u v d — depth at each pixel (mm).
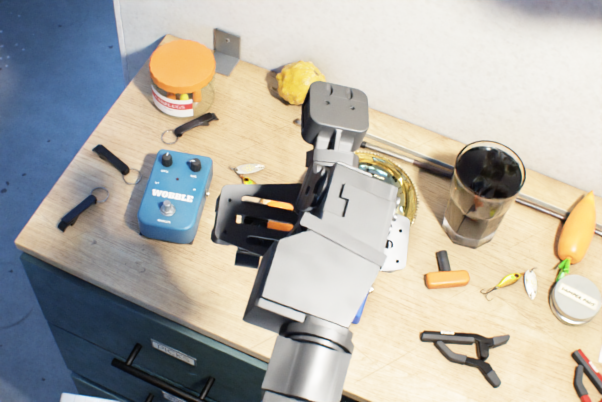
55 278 1114
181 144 1205
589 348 1068
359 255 538
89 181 1161
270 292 511
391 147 1224
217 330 1053
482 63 1107
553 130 1144
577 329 1082
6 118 2288
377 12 1115
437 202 1177
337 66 1227
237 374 1103
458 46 1102
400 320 1076
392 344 1057
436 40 1110
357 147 673
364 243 542
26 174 2192
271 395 501
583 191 1204
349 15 1140
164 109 1217
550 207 1179
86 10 2528
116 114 1227
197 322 1057
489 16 1042
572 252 1106
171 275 1091
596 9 964
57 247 1102
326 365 508
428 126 1245
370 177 567
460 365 1046
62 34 2469
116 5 1322
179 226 1082
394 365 1042
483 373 1036
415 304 1090
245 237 658
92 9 2532
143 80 1265
